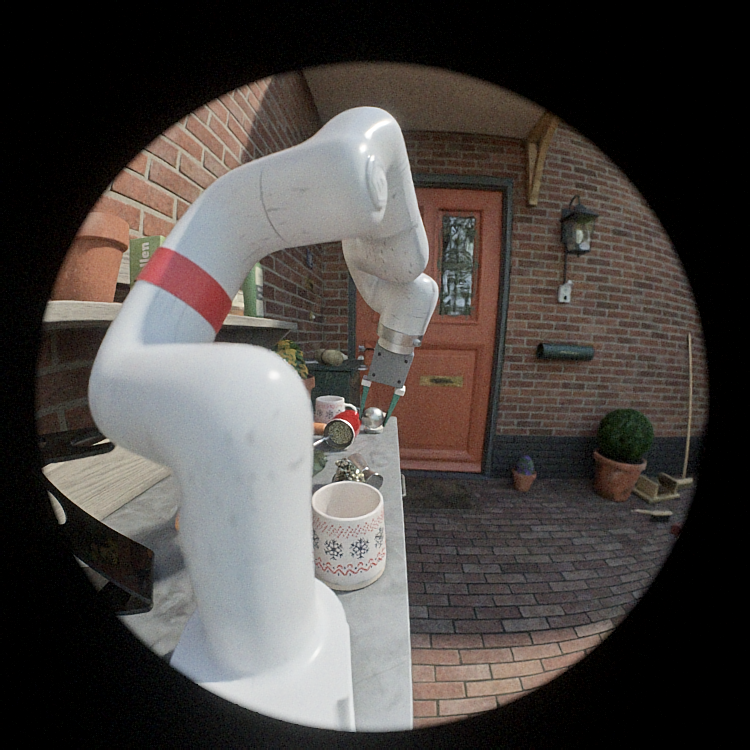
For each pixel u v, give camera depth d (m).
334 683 0.161
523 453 2.350
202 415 0.126
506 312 2.151
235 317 0.598
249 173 0.215
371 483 0.564
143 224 0.546
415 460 2.518
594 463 2.329
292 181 0.201
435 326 2.279
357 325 2.316
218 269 0.238
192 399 0.127
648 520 1.704
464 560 1.488
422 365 2.353
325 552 0.320
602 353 2.143
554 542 1.594
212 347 0.150
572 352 2.036
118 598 0.262
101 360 0.170
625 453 1.886
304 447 0.157
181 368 0.137
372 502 0.383
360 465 0.575
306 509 0.170
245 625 0.149
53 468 0.319
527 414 2.284
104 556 0.258
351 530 0.312
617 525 1.699
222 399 0.127
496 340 2.228
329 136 0.197
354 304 2.240
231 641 0.152
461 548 1.581
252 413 0.130
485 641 1.025
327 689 0.157
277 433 0.137
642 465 1.846
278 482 0.143
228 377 0.131
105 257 0.312
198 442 0.126
